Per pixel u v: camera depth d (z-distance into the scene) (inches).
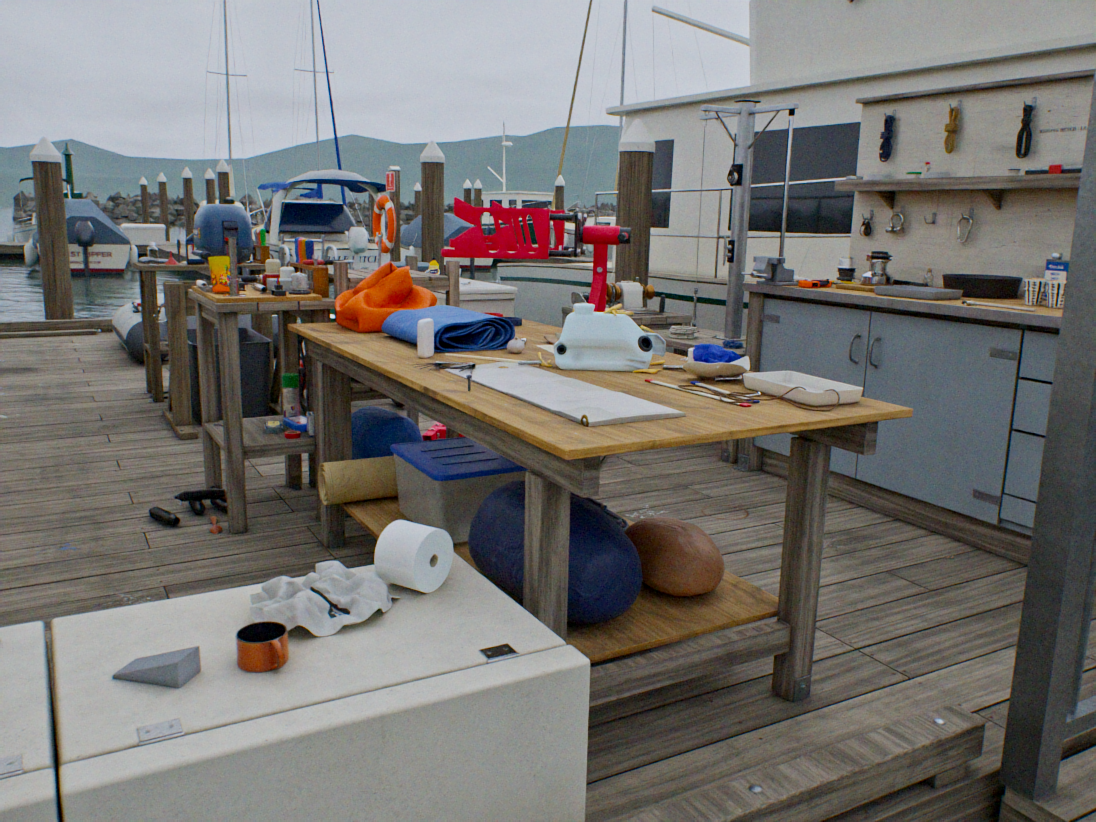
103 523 138.32
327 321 135.64
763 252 285.23
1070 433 71.05
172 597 112.63
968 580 123.68
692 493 160.09
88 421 203.65
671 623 88.29
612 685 80.45
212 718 53.36
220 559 125.18
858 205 178.95
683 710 89.38
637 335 97.01
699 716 88.37
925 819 76.88
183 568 121.77
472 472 106.25
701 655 85.02
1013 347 126.17
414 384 89.10
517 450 76.14
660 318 213.04
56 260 339.16
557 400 79.48
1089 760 82.45
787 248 276.60
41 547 127.99
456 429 86.98
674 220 320.97
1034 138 146.98
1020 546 130.24
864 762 72.85
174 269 220.51
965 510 134.86
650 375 95.22
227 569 121.76
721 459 183.14
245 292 135.91
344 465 121.17
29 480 158.88
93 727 52.17
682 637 86.32
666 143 321.43
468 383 84.39
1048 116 144.70
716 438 70.71
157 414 211.70
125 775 47.93
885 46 250.47
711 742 84.08
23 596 111.97
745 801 67.63
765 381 85.93
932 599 117.12
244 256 195.90
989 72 218.34
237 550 128.50
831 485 160.68
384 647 62.54
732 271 193.48
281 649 58.35
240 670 58.98
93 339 327.62
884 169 172.90
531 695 59.62
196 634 63.82
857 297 146.83
